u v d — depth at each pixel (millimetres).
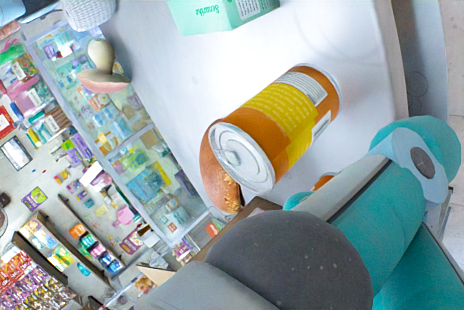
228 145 161
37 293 1154
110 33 439
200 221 1739
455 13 518
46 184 2224
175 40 291
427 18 450
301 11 154
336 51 154
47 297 1185
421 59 519
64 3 295
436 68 501
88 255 2434
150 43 343
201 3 143
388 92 143
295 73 171
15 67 975
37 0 419
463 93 628
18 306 1082
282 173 149
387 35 129
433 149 51
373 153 53
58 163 2280
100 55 444
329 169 232
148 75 424
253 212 367
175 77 352
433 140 51
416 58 528
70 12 299
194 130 422
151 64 386
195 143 457
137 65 434
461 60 580
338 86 170
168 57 330
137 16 321
